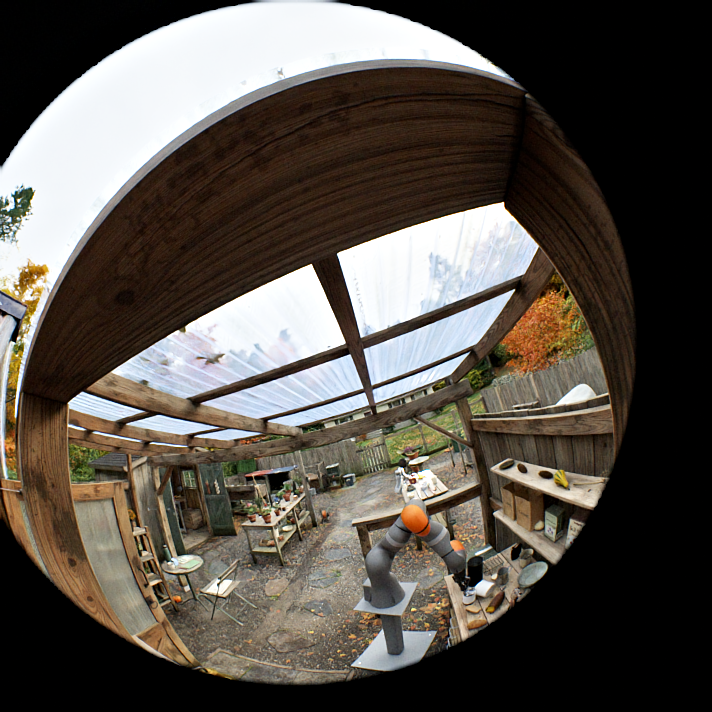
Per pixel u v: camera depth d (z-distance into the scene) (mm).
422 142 56
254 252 100
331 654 477
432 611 657
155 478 2229
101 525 682
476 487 1106
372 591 710
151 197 59
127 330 125
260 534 3618
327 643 636
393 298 567
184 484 4997
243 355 672
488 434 1098
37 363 114
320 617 1043
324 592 1486
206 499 3969
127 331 126
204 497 4036
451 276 520
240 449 1952
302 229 94
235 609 1229
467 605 297
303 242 101
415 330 740
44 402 177
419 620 613
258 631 860
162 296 109
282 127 50
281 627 929
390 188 78
